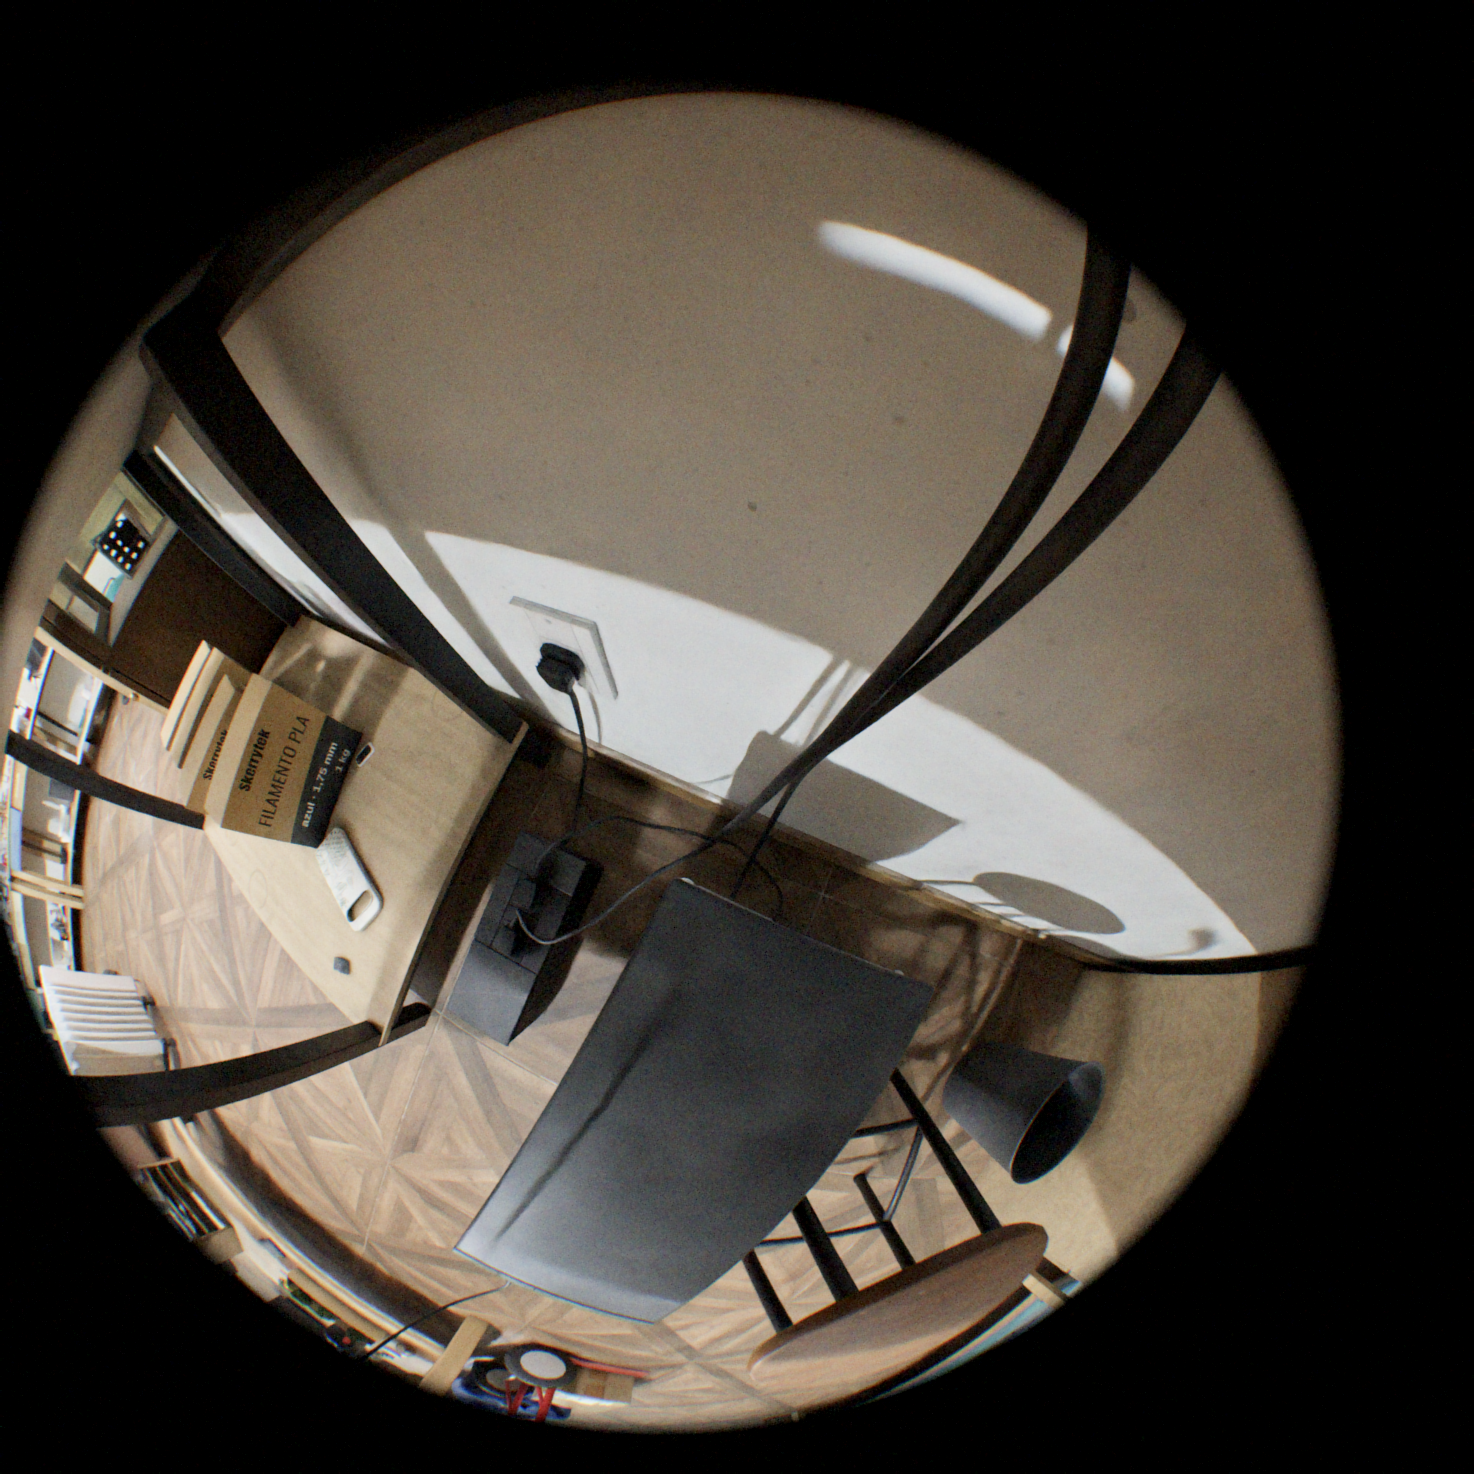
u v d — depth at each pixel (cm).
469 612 35.2
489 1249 13.7
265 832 39.2
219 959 56.4
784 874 61.6
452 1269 32.4
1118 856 18.5
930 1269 7.5
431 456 16.2
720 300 6.4
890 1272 28.8
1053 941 47.5
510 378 10.7
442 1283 28.9
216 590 46.6
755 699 27.6
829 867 61.5
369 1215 36.3
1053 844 23.2
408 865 49.9
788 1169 16.7
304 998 55.4
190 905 60.4
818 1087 18.6
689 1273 13.3
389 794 53.1
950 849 35.6
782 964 21.3
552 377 10.4
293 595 68.2
